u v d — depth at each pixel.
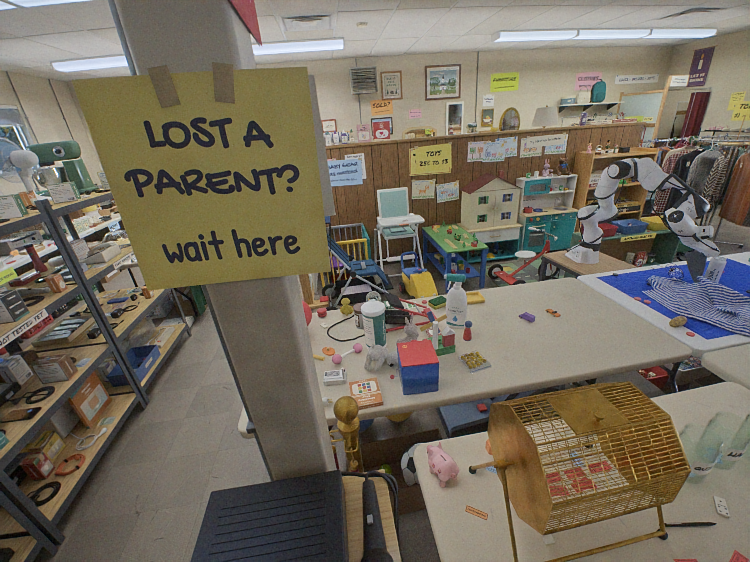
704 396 1.075
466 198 3.834
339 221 3.912
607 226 3.220
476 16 3.672
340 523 0.452
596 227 2.076
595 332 1.445
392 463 1.734
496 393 1.198
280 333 0.437
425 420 1.978
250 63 0.350
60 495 1.537
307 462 0.554
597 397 0.706
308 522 0.456
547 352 1.350
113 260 2.147
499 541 0.753
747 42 4.924
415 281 3.128
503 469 0.706
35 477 1.602
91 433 1.880
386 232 3.581
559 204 4.219
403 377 1.159
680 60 5.972
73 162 2.127
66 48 3.399
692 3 3.535
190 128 0.320
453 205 4.035
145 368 2.338
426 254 4.104
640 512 0.779
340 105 5.694
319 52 4.815
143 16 0.278
